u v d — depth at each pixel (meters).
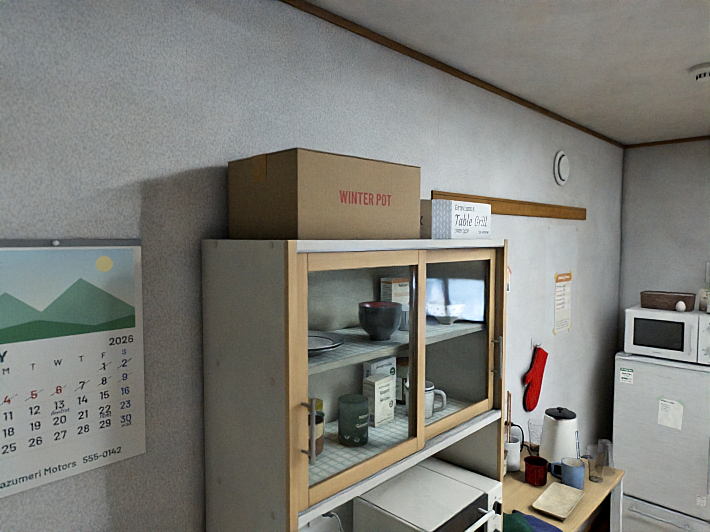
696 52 1.578
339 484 0.969
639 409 2.613
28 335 0.839
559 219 2.470
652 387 2.566
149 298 0.990
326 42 1.304
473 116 1.847
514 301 2.149
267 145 1.181
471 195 1.841
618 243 3.175
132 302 0.962
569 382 2.655
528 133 2.183
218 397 1.029
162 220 1.003
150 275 0.990
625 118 2.455
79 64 0.882
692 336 2.480
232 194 1.061
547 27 1.392
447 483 1.418
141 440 0.986
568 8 1.276
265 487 0.922
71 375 0.889
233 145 1.115
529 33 1.433
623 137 2.921
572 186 2.576
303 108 1.257
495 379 1.444
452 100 1.742
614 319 3.178
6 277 0.813
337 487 0.965
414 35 1.448
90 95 0.897
